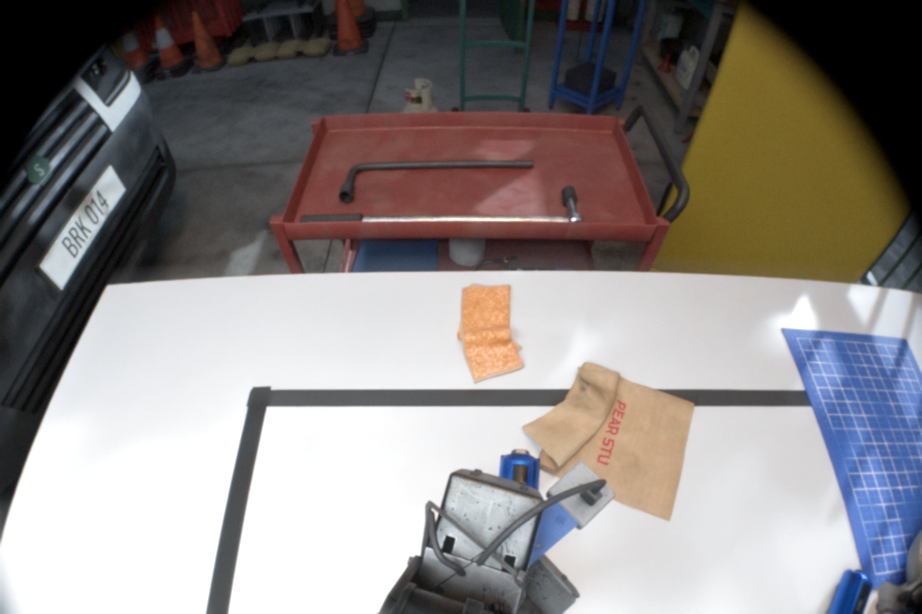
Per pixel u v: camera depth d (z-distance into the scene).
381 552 0.559
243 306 0.767
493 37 3.409
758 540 0.553
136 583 0.539
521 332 0.726
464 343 0.688
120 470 0.618
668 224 0.834
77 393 0.687
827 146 1.191
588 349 0.707
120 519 0.581
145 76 3.253
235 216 2.268
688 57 2.529
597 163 1.004
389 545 0.563
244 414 0.660
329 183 0.980
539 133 1.071
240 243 2.157
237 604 0.528
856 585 0.478
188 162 2.571
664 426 0.632
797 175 1.319
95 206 1.359
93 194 1.341
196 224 2.251
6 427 1.125
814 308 0.749
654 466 0.605
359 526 0.575
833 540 0.547
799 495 0.580
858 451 0.606
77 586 0.534
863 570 0.521
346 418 0.654
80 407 0.673
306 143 2.603
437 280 0.787
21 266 1.103
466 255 1.305
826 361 0.688
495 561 0.261
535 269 1.140
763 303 0.753
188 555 0.558
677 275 0.786
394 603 0.211
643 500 0.582
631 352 0.703
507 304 0.742
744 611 0.511
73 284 1.347
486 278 0.787
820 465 0.601
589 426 0.622
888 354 0.695
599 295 0.763
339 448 0.630
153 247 2.177
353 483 0.604
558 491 0.315
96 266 1.442
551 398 0.664
